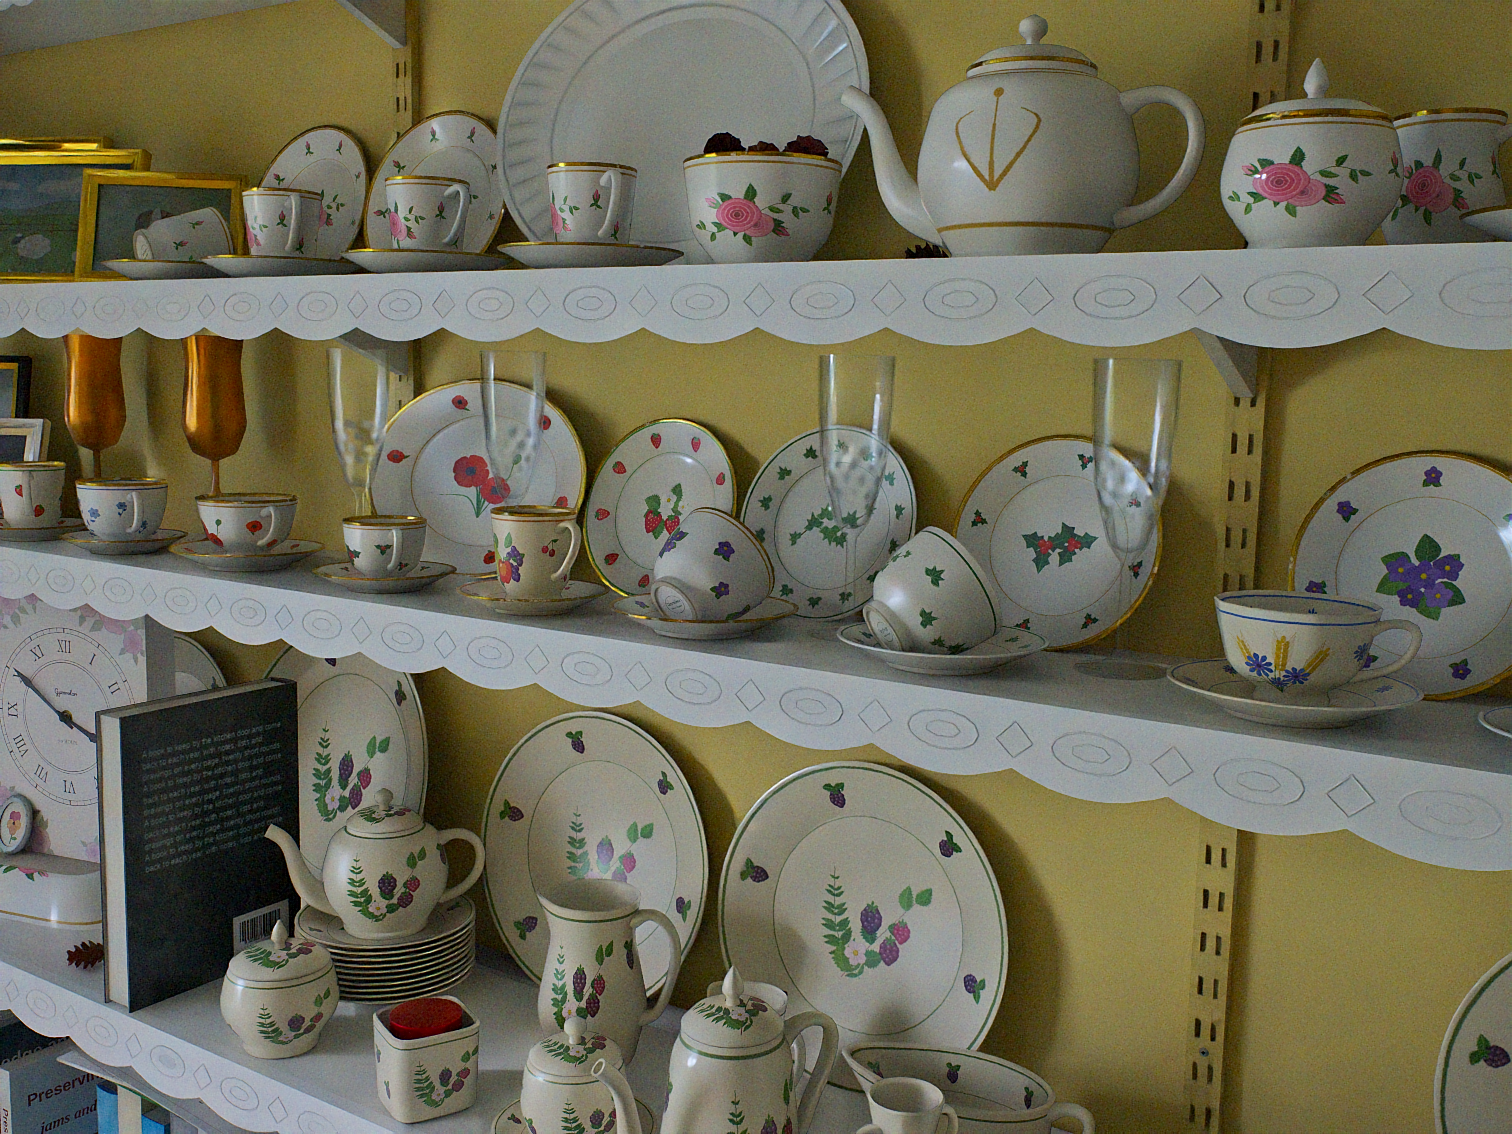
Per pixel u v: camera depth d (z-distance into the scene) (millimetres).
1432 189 842
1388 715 856
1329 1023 1004
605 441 1313
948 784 1151
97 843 1509
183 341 1495
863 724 931
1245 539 1006
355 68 1447
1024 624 1057
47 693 1512
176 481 1669
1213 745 808
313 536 1546
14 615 1516
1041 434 1082
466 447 1394
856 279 906
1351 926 990
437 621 1138
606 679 1048
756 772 1253
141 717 1256
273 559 1325
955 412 1119
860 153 1144
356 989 1266
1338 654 809
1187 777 816
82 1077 1521
